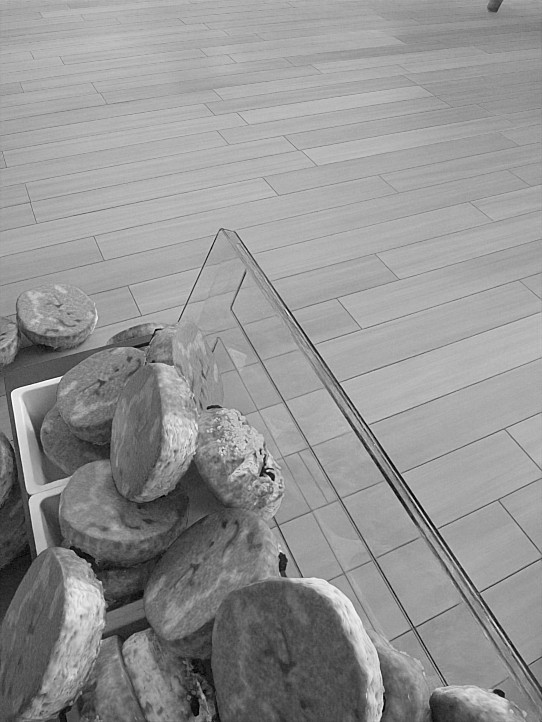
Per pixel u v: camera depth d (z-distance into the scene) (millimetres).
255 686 267
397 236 852
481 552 508
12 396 490
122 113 1114
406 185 960
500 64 1414
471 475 565
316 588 262
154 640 332
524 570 497
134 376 397
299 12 1650
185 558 352
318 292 753
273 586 273
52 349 661
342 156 1022
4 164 958
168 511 384
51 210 864
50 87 1195
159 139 1041
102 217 855
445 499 545
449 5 1789
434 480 559
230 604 284
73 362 520
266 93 1210
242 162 991
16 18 1527
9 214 853
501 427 608
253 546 328
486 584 487
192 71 1284
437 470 567
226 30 1503
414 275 788
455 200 933
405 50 1451
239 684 272
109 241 813
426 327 714
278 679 261
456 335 706
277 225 858
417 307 740
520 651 449
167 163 979
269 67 1320
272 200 908
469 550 509
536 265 817
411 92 1251
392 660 264
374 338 696
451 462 575
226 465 366
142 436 369
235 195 914
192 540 363
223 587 314
